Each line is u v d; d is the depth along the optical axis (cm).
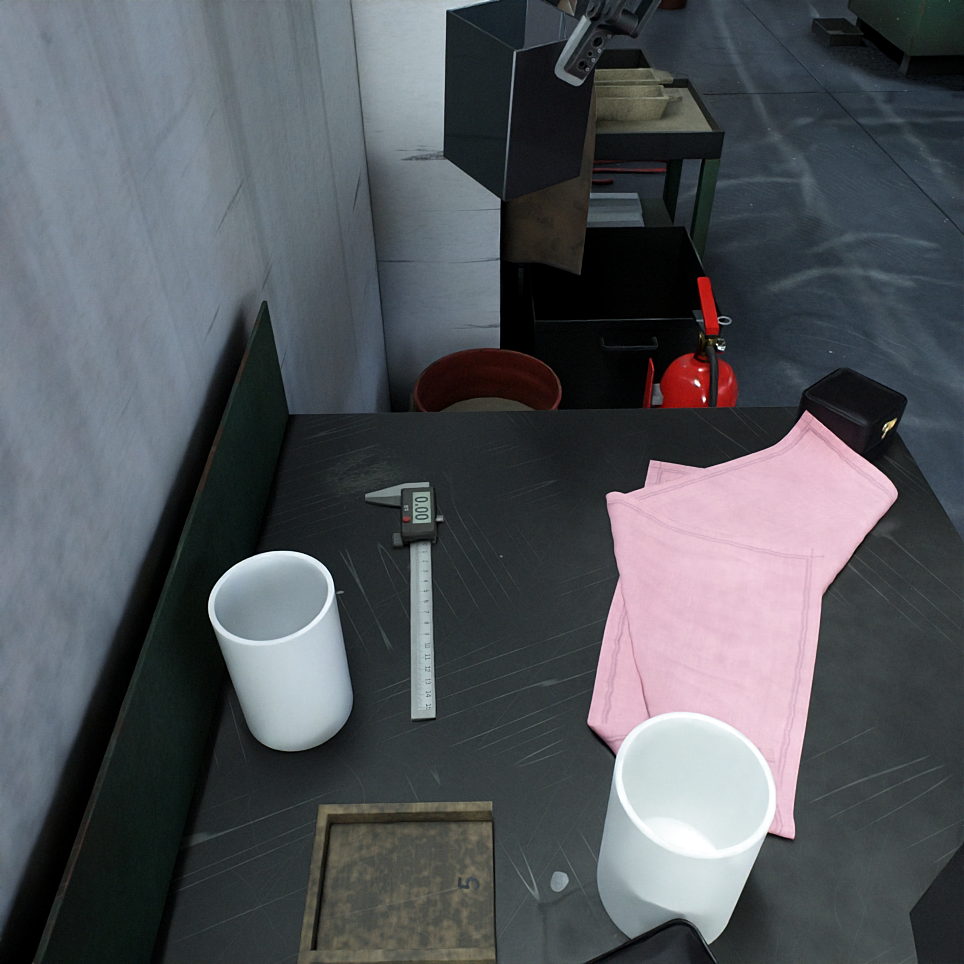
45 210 40.4
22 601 37.8
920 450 200.7
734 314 246.7
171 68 57.7
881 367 226.2
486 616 62.5
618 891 44.2
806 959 45.2
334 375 121.2
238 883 48.4
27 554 38.3
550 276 235.4
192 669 52.7
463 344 187.5
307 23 105.7
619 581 64.8
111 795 41.0
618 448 76.7
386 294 179.2
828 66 417.4
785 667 58.1
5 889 36.1
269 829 50.7
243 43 75.9
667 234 227.8
